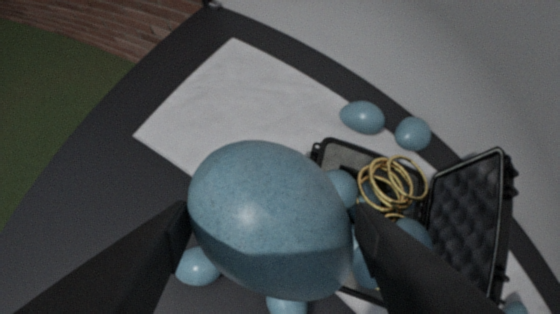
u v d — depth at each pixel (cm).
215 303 56.4
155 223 12.3
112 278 9.2
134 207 59.3
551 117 21.2
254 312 55.1
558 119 20.3
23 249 64.4
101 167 60.7
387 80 45.1
